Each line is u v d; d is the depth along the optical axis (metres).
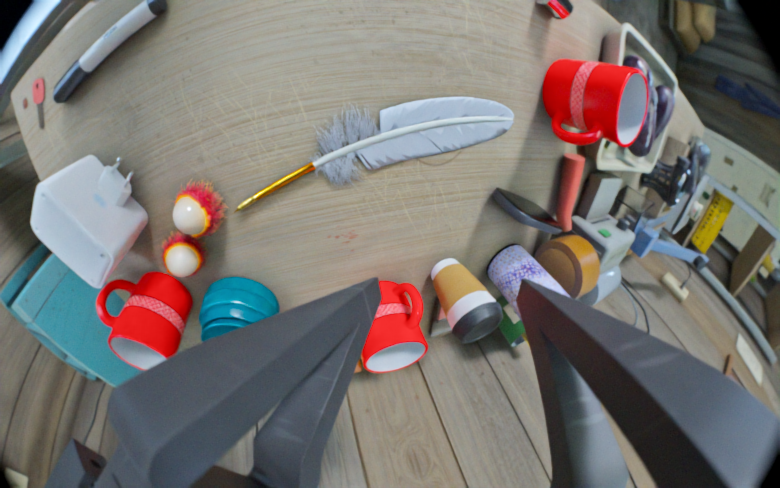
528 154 0.230
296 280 0.262
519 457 0.266
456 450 0.299
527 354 0.418
